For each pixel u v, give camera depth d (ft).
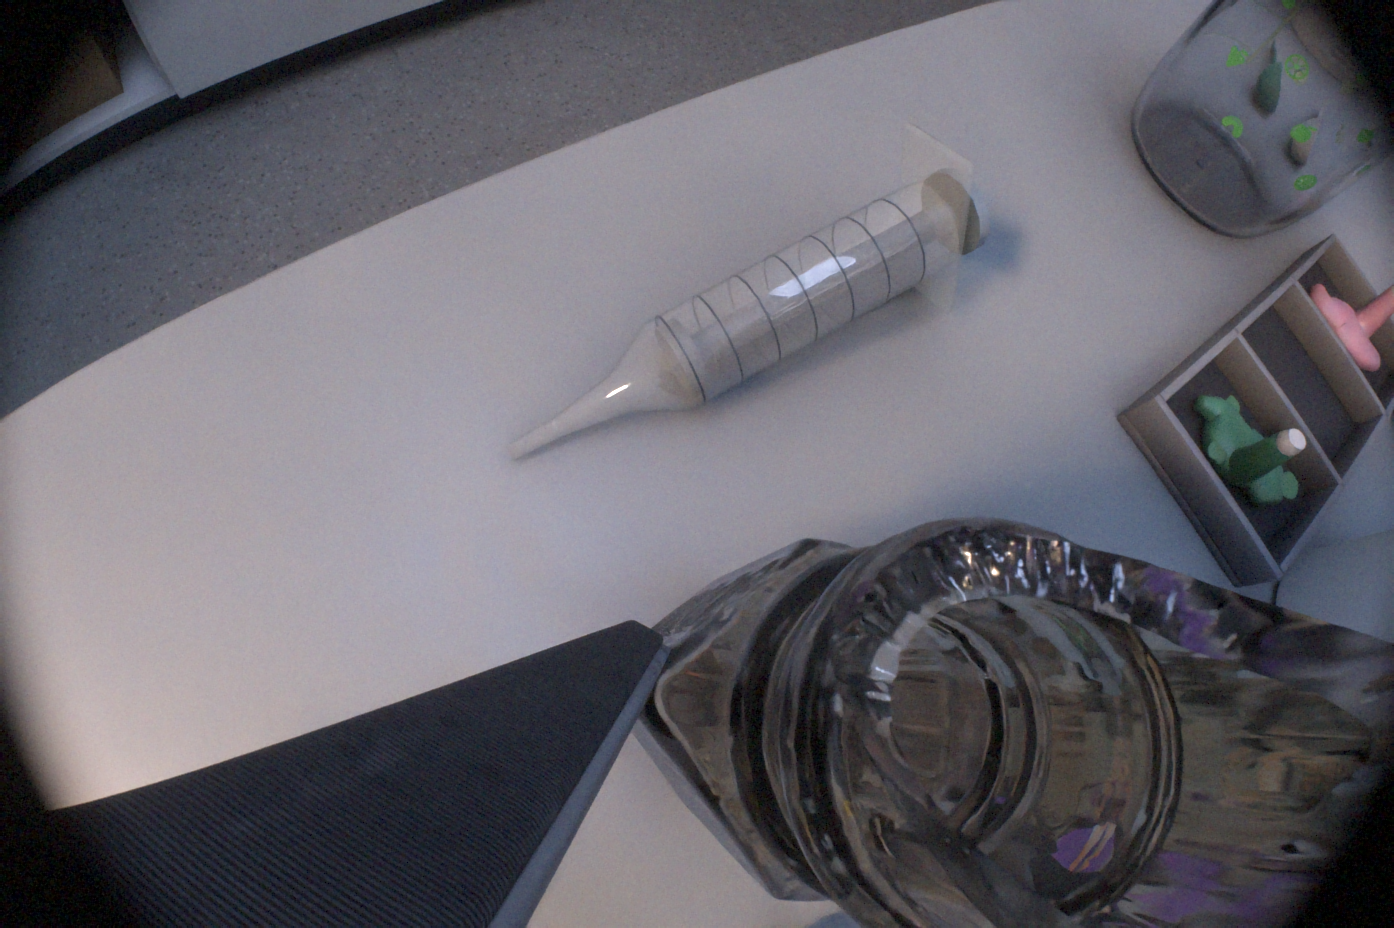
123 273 3.248
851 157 0.641
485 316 0.516
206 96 3.594
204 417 0.451
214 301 0.480
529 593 0.456
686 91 4.341
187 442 0.443
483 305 0.519
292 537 0.438
